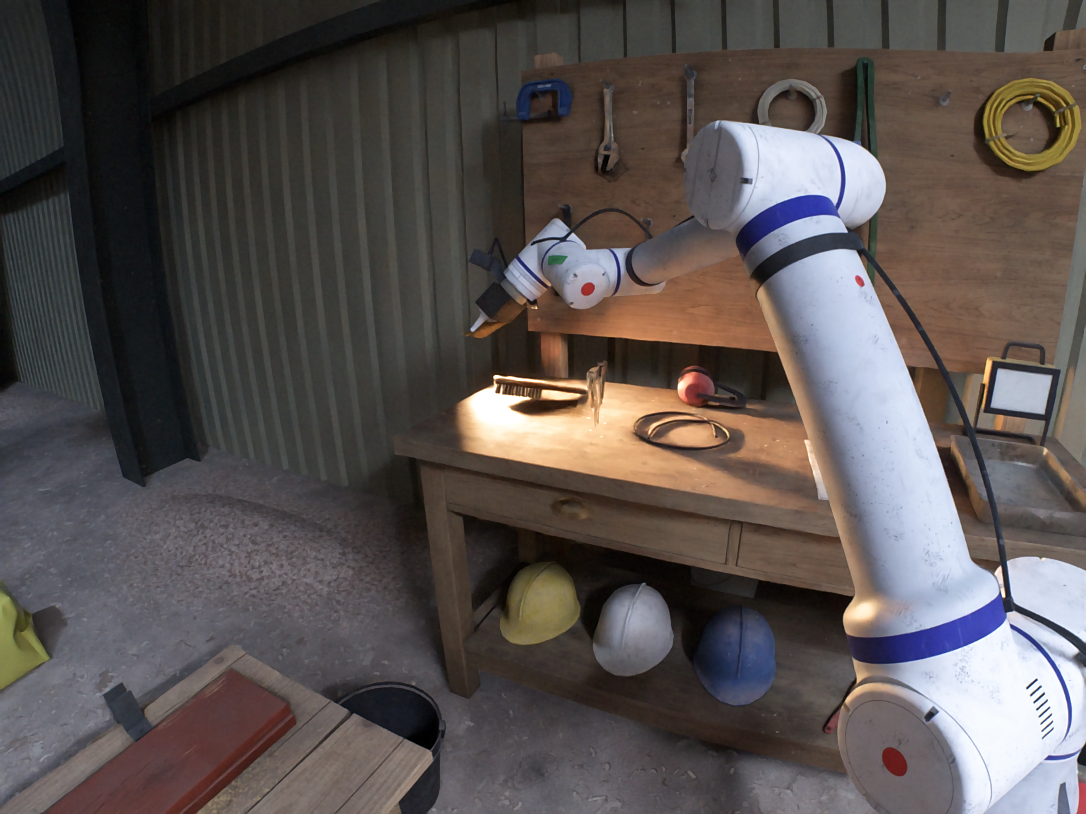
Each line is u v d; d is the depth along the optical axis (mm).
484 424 1428
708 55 1335
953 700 392
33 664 1532
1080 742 464
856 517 489
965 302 1241
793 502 1000
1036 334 1175
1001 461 1090
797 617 1591
